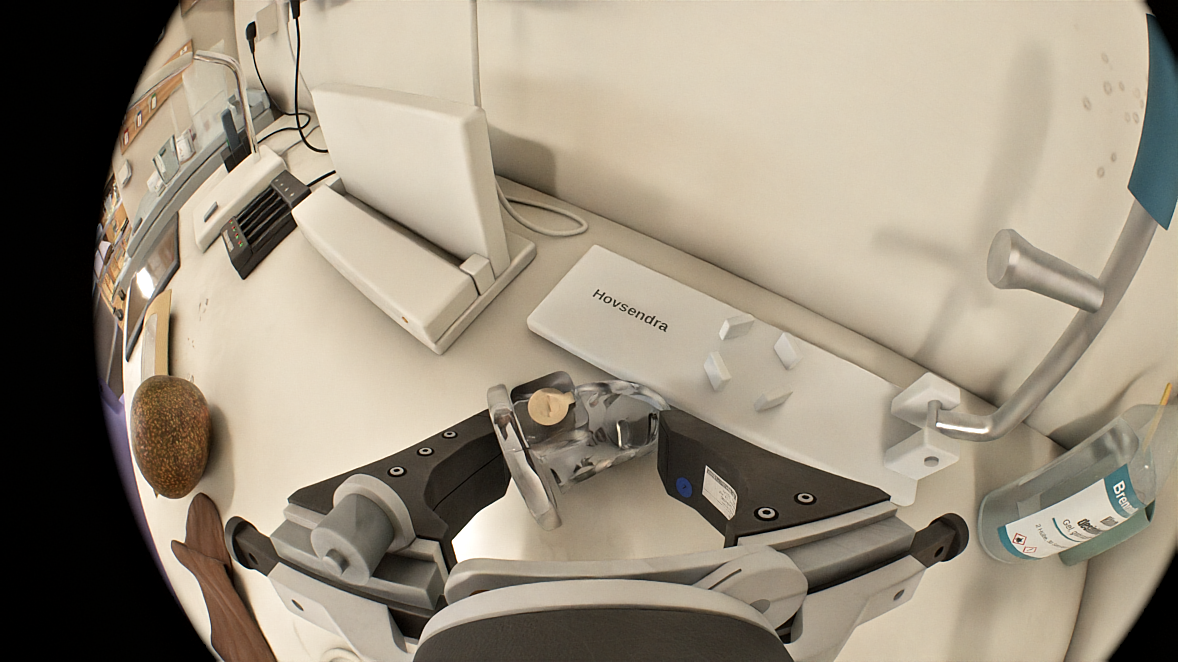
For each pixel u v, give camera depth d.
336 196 0.204
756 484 0.085
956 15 0.090
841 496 0.076
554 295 0.201
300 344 0.163
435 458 0.084
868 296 0.213
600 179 0.246
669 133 0.200
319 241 0.180
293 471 0.119
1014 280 0.083
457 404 0.166
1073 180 0.098
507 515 0.139
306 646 0.060
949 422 0.145
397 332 0.183
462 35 0.200
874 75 0.130
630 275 0.218
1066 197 0.106
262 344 0.153
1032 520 0.107
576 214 0.256
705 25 0.148
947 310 0.189
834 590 0.053
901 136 0.143
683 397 0.175
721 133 0.187
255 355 0.147
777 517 0.070
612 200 0.255
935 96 0.121
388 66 0.246
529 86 0.214
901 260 0.186
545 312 0.193
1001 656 0.083
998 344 0.181
